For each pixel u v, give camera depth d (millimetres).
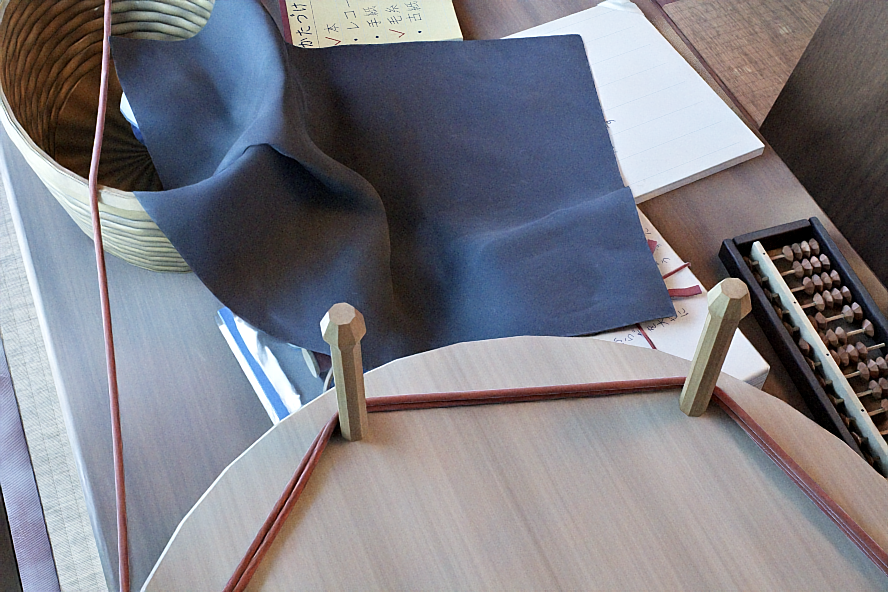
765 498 534
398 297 701
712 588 507
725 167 768
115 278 710
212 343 681
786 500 533
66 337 683
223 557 514
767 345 684
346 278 672
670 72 815
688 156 765
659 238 675
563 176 752
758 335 688
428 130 776
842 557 516
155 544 604
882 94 937
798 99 1017
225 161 668
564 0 876
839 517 516
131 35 817
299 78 800
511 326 642
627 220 675
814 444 551
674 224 741
